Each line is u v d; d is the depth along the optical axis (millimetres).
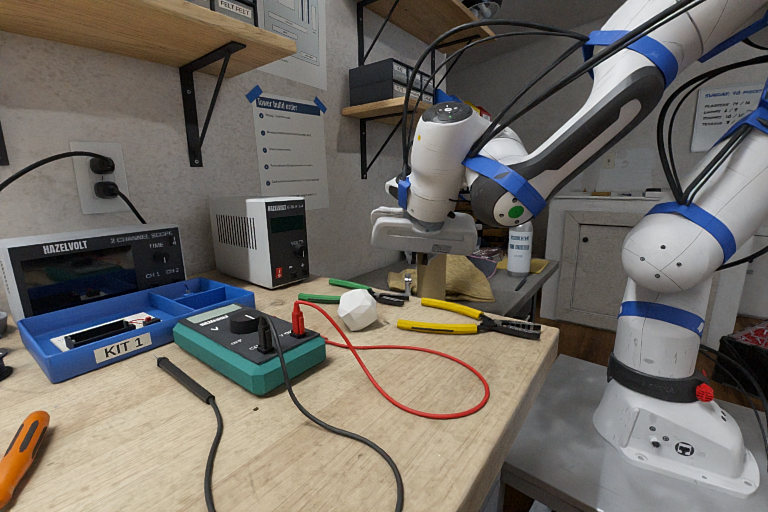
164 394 288
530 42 3003
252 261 576
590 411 647
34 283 395
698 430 488
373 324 425
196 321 361
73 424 250
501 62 3202
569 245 2356
